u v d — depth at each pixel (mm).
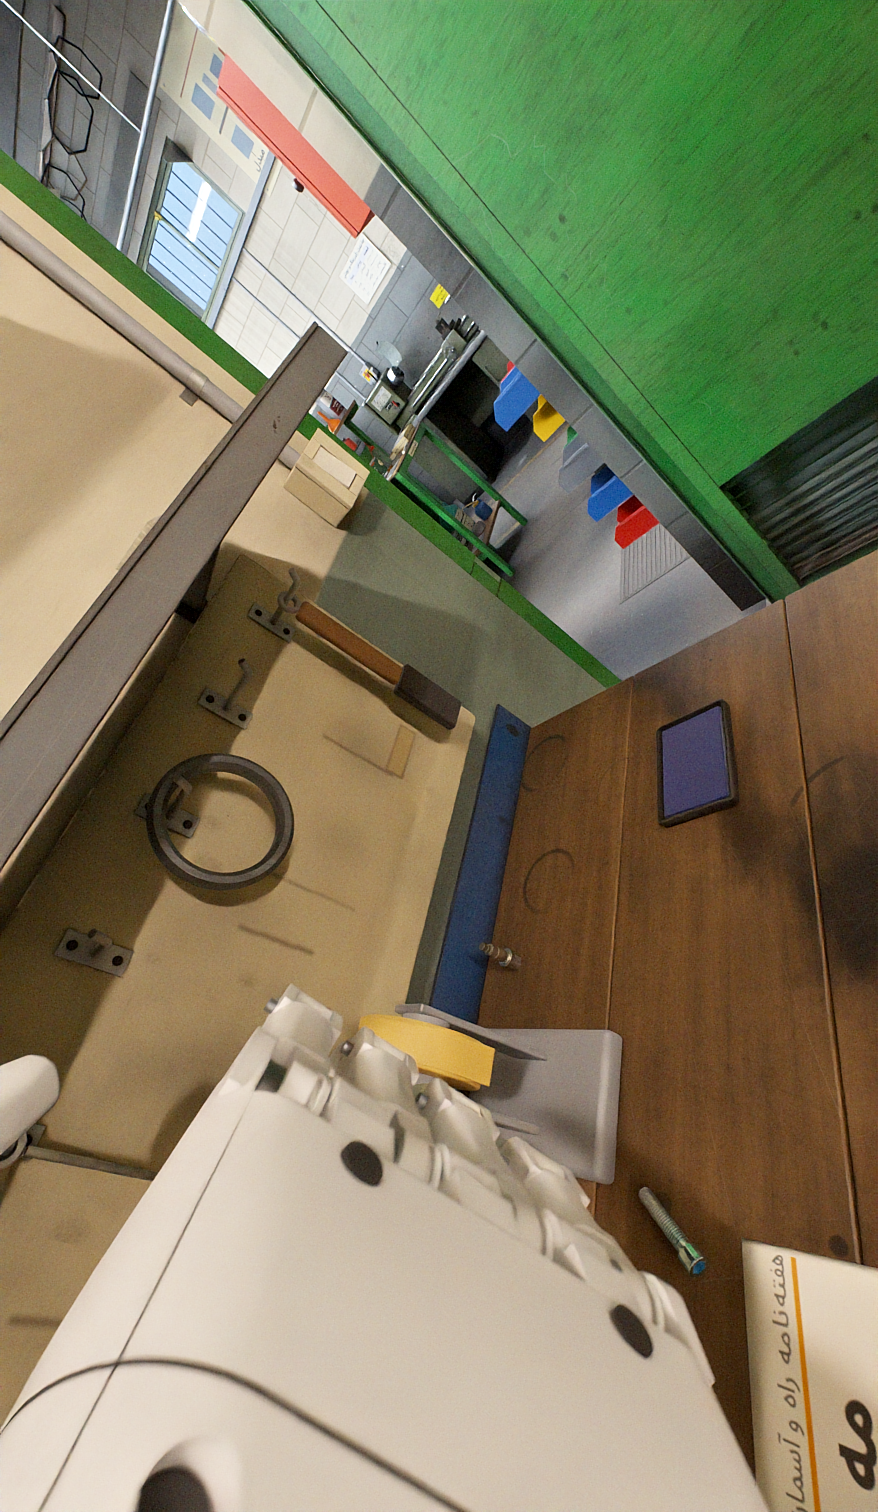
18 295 546
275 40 1088
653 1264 364
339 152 1194
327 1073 95
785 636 524
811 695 473
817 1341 291
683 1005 431
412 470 5596
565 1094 446
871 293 1121
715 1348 321
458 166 1102
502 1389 54
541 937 581
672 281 1171
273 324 4817
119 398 577
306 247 4341
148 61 3723
